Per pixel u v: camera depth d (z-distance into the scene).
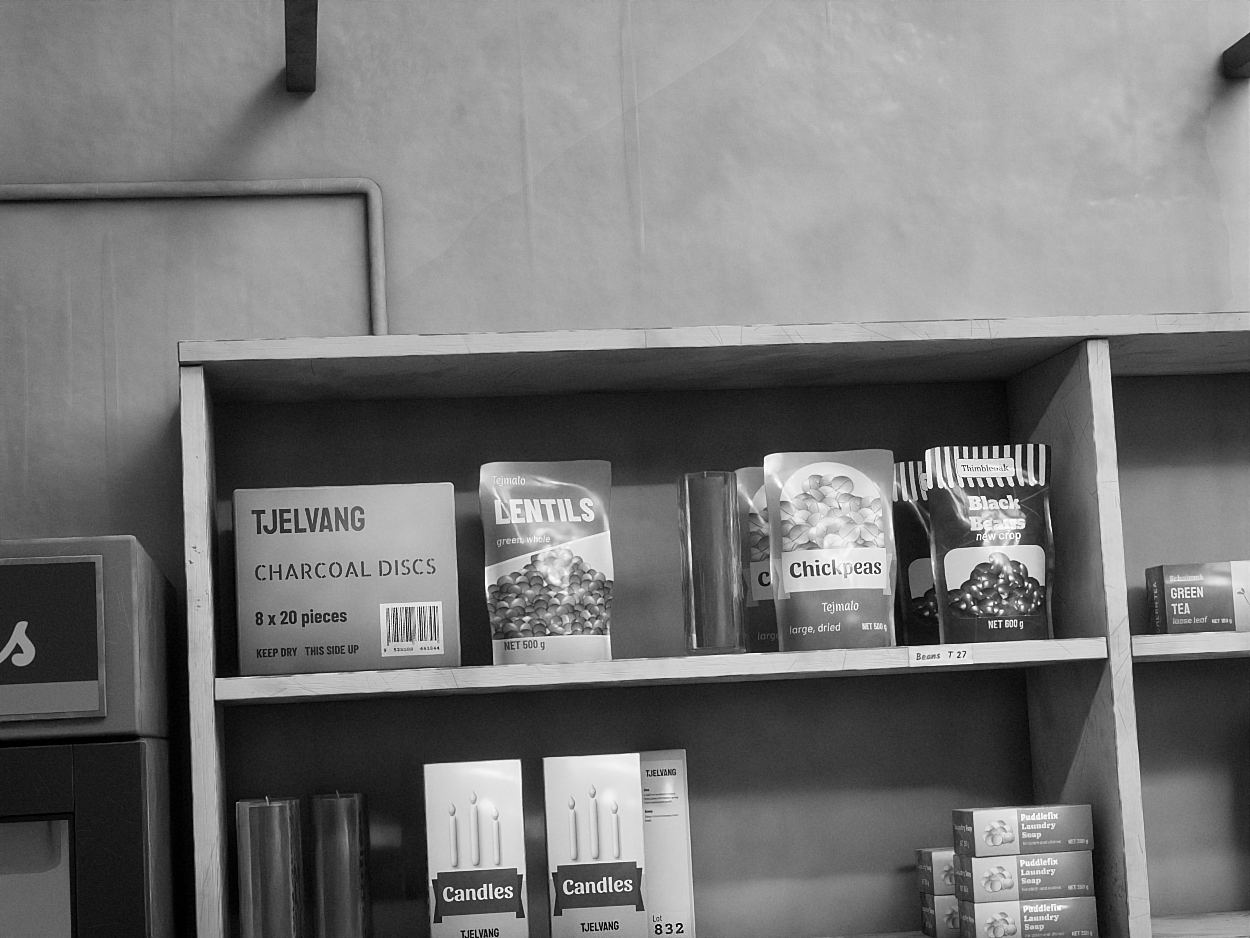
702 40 2.546
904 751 2.486
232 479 2.429
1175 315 2.283
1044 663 2.333
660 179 2.522
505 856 2.200
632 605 2.467
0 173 2.434
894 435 2.523
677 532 2.482
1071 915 2.249
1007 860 2.250
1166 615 2.432
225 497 2.426
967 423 2.535
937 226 2.556
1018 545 2.294
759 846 2.455
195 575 2.147
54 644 1.795
